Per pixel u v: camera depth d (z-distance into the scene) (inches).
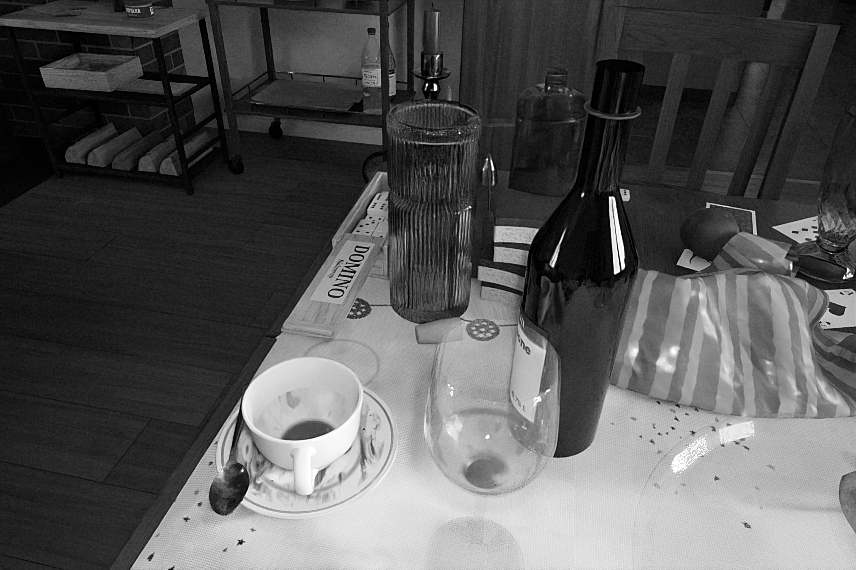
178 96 92.09
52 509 51.07
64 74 92.44
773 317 21.14
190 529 16.81
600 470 18.95
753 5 127.76
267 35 106.21
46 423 58.63
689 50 47.37
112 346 67.87
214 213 93.09
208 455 19.03
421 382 21.93
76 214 91.94
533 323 16.92
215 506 16.50
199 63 115.02
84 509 51.13
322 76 111.41
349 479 17.94
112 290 76.41
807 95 45.17
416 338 23.61
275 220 91.72
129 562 16.21
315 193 99.25
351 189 100.70
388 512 17.58
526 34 93.70
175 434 57.87
